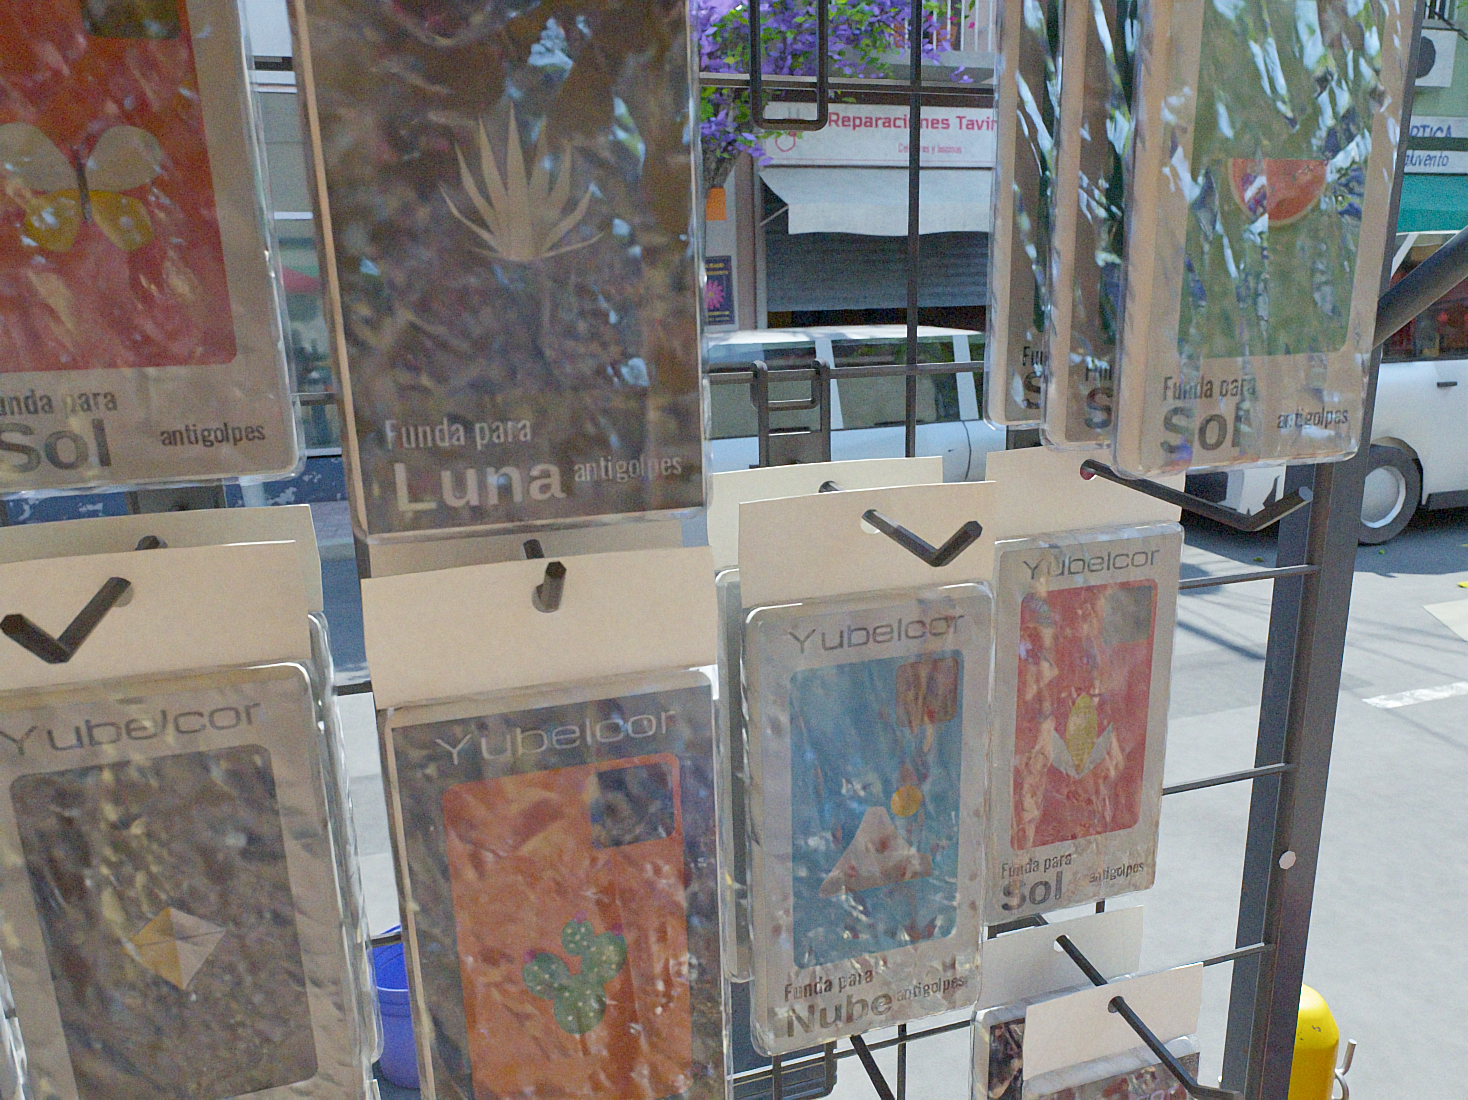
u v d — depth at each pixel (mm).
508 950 258
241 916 272
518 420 229
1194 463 288
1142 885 416
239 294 271
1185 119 261
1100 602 377
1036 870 397
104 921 262
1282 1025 541
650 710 255
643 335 233
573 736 250
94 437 269
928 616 314
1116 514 377
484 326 223
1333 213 282
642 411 237
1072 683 381
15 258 254
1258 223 275
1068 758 389
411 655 240
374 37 204
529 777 249
